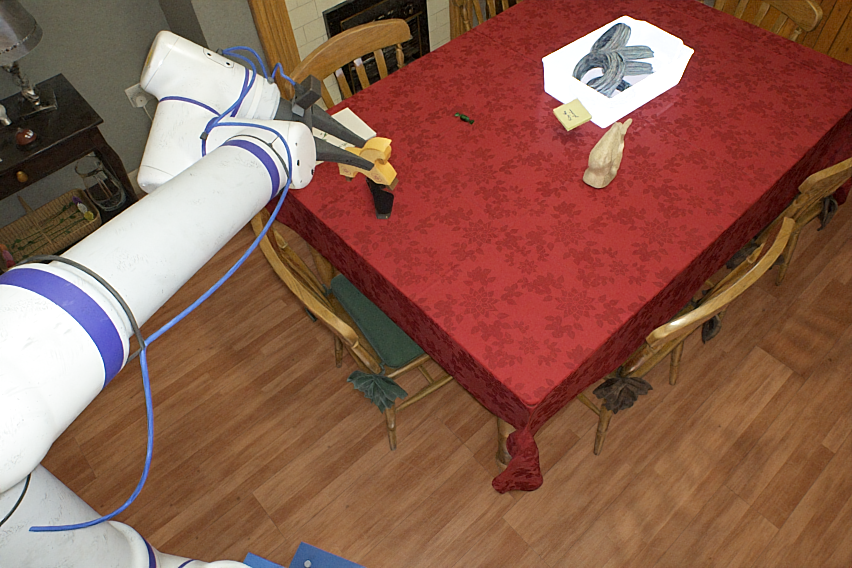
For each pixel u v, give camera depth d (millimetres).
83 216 2317
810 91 1706
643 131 1636
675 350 1796
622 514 1744
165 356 2157
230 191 717
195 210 656
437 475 1842
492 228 1453
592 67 1705
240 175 746
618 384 1486
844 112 1644
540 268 1370
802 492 1747
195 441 1953
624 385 1491
